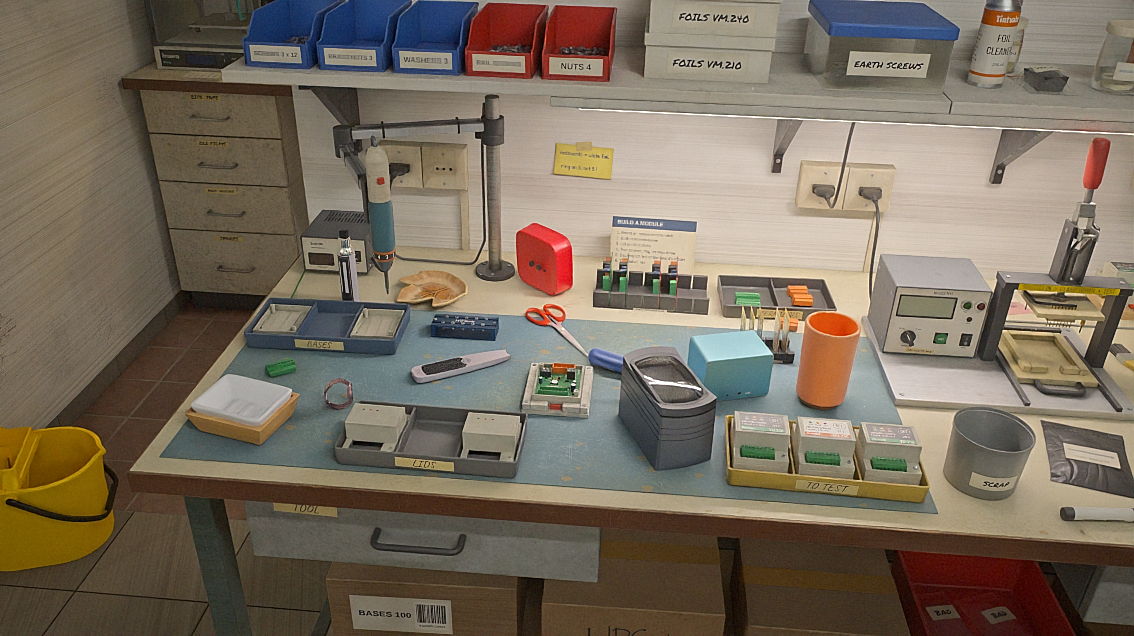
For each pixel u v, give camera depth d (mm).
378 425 1237
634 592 1710
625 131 1700
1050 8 1533
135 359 3122
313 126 1750
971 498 1204
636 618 1686
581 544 1245
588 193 1767
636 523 1182
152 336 3224
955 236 1744
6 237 2447
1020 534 1146
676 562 1780
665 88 1378
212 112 2994
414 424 1313
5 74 2405
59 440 2364
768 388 1395
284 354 1479
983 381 1428
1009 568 1972
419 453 1255
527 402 1344
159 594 2203
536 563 1270
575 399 1344
